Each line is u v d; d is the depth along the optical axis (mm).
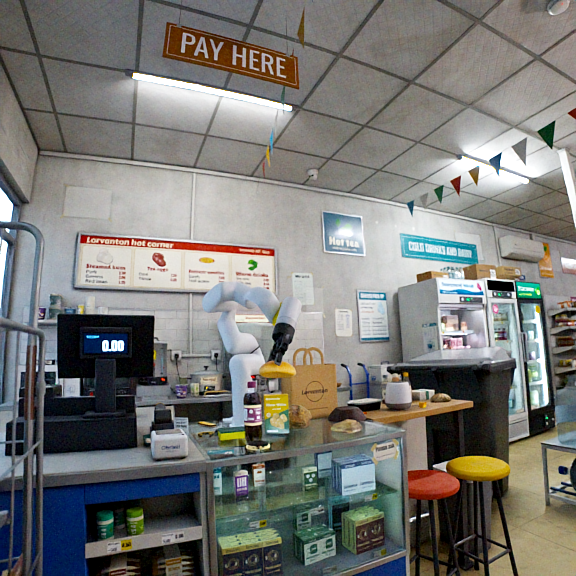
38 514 755
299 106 2716
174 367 3192
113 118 2682
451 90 2520
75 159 3122
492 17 1868
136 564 980
